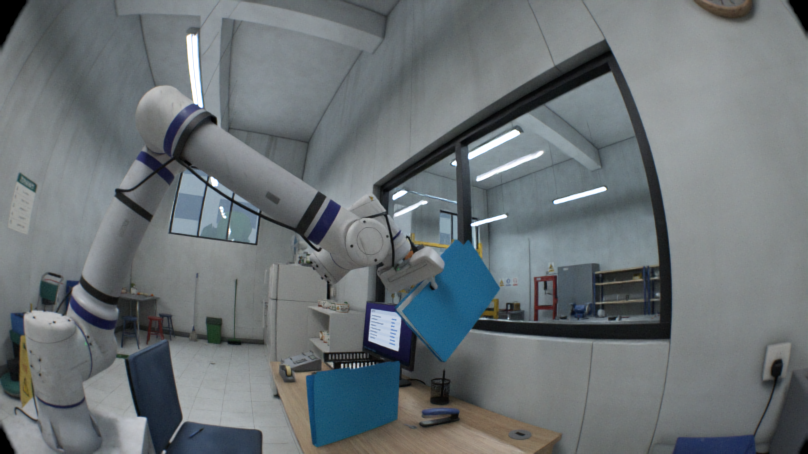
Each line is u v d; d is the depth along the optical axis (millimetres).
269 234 5530
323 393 691
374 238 587
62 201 1462
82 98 1382
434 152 1781
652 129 608
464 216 1483
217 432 918
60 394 165
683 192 528
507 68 1176
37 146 810
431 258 779
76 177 1700
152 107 380
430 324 823
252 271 5234
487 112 1341
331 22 2513
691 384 413
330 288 3126
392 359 1288
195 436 815
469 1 1471
